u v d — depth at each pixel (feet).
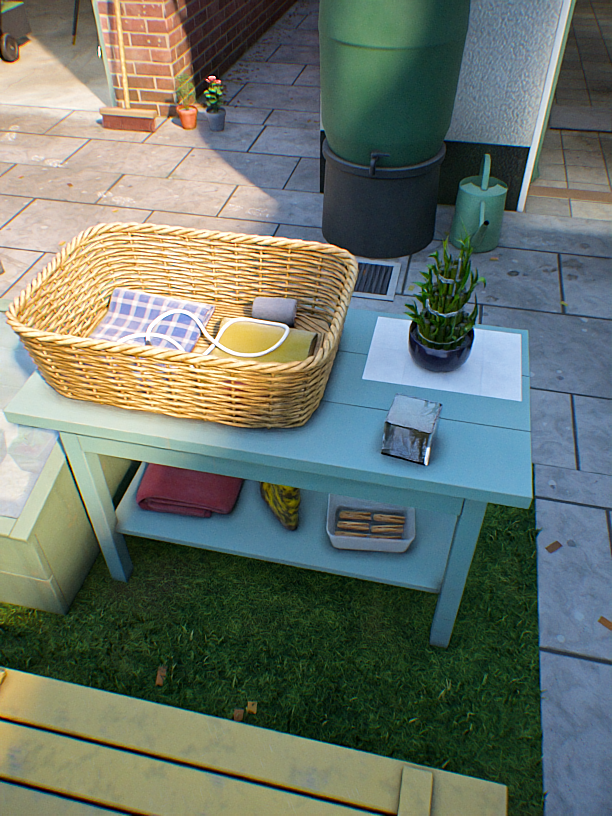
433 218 9.305
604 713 4.698
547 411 6.961
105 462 5.550
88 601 5.364
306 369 3.486
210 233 4.483
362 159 8.405
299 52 16.360
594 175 11.142
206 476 5.239
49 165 11.553
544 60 8.789
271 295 4.668
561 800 4.295
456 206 9.177
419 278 8.846
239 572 5.554
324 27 7.719
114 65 12.742
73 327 4.444
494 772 4.421
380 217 8.829
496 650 5.043
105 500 4.855
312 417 3.966
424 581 4.726
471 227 9.090
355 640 5.108
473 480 3.601
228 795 3.668
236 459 3.839
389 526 5.022
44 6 19.906
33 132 12.657
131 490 5.351
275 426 3.868
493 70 9.000
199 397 3.759
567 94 14.051
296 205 10.405
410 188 8.635
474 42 8.830
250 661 4.989
